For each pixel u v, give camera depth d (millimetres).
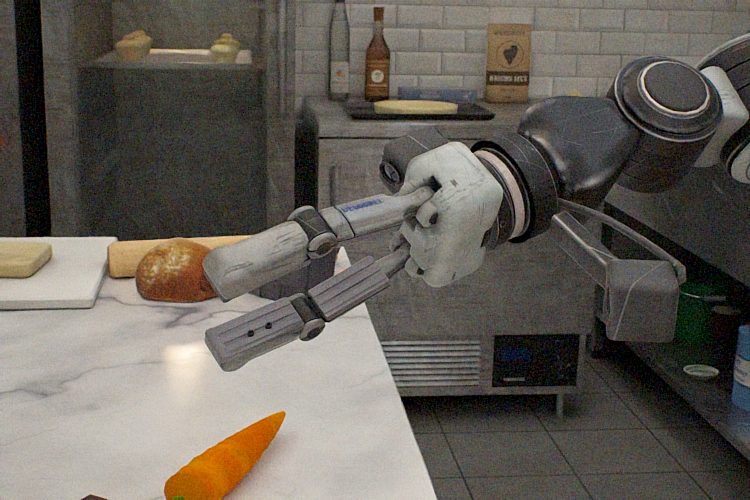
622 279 398
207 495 734
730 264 2761
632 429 3260
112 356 1060
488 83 3512
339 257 1468
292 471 817
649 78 471
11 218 2833
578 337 3212
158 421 905
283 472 815
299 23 3569
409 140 458
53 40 2734
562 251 3090
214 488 742
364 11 3582
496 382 3219
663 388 3606
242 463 780
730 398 2992
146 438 870
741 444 2704
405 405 3410
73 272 1304
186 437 874
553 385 3240
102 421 902
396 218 417
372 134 2950
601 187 453
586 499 2803
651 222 3300
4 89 2755
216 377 1009
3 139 2784
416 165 430
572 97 470
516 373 3219
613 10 3666
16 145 2791
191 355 1067
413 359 3178
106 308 1215
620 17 3674
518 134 454
